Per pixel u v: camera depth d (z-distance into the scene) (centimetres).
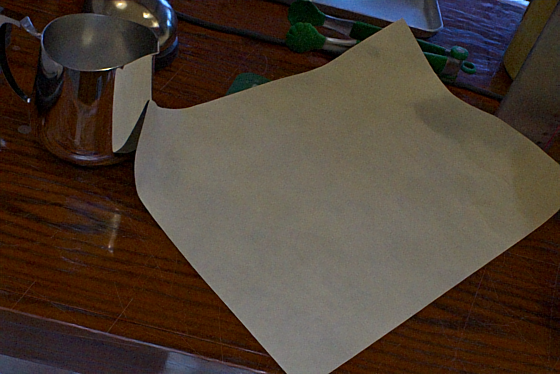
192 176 49.0
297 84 60.0
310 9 65.8
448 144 59.7
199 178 49.0
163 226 45.2
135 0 54.4
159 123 50.3
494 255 51.3
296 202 49.7
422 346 43.9
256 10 67.6
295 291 44.3
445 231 51.8
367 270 47.0
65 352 40.7
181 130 52.1
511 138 59.3
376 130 58.0
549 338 47.0
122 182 47.5
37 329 39.6
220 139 52.5
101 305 40.4
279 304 43.4
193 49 60.5
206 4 66.2
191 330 40.7
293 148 53.8
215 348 40.2
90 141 44.8
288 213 48.8
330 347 42.1
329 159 54.0
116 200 46.3
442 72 66.1
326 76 62.3
